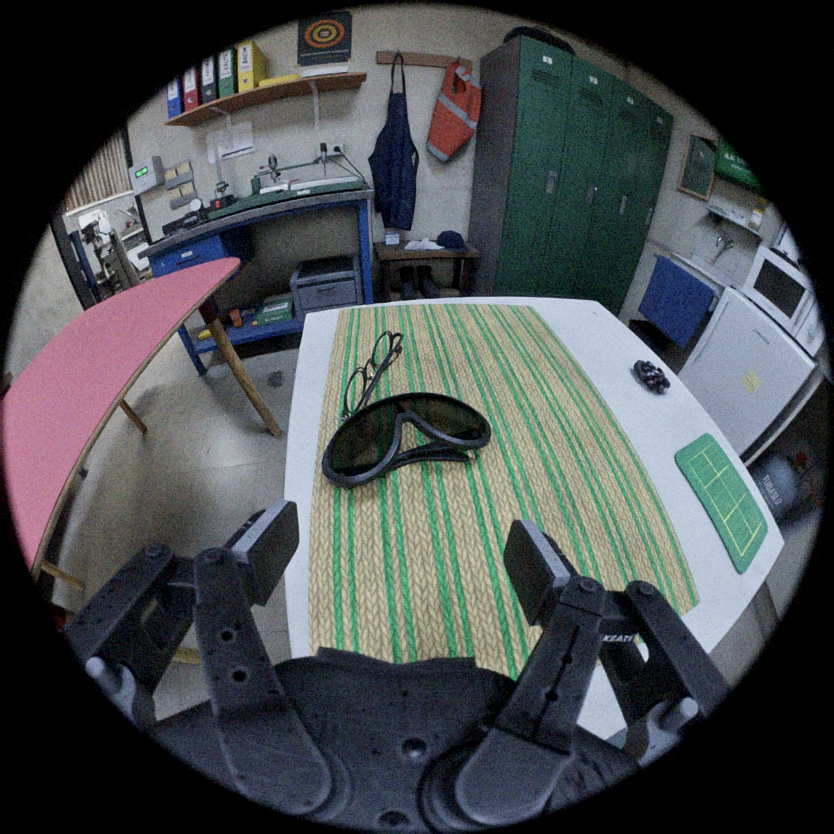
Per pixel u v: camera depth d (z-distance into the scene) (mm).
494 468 247
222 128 813
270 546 78
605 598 60
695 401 326
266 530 77
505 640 153
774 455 594
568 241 1368
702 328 1157
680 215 1015
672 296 1047
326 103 900
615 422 285
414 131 1139
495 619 163
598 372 354
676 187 934
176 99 443
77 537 675
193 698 433
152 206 970
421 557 195
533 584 76
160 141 682
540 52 496
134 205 3192
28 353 638
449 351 359
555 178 1038
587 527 206
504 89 759
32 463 176
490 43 653
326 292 1361
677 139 707
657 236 1268
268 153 1045
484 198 1369
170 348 1695
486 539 204
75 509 764
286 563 90
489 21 510
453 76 809
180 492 946
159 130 622
